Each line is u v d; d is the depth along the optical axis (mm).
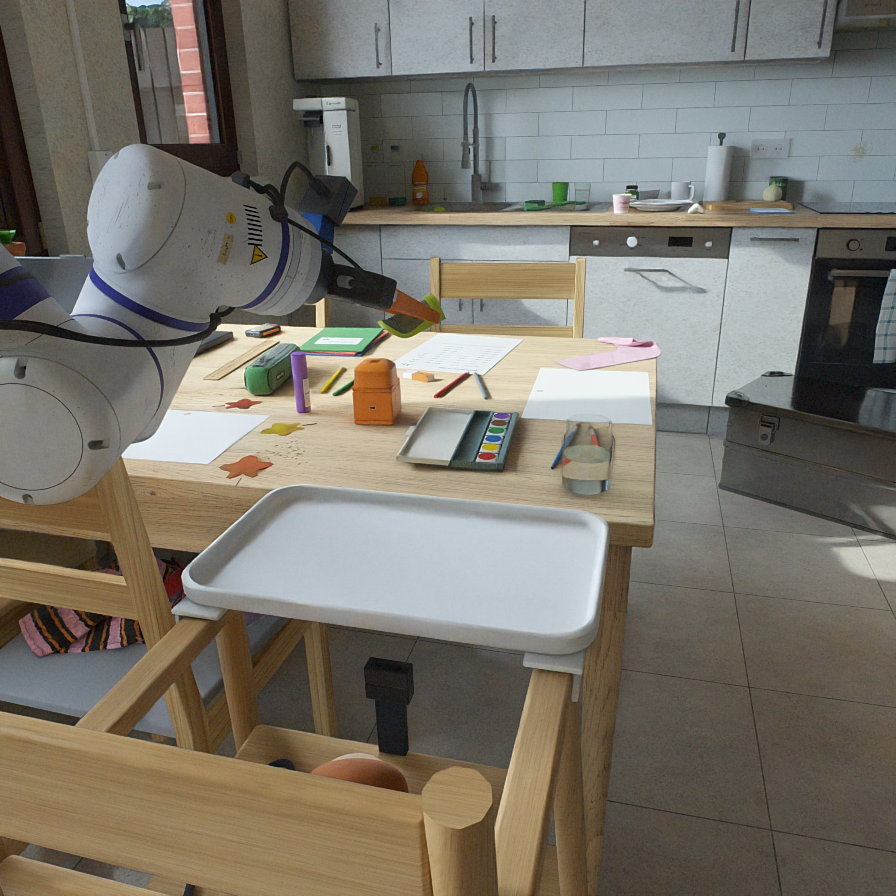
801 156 3156
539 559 796
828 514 2447
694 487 2706
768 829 1358
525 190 3490
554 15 2911
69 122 2061
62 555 1432
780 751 1531
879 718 1611
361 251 3205
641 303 2991
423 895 362
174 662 674
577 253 2980
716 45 2812
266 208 618
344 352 1618
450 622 668
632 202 3057
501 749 1555
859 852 1309
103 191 567
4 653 1153
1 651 1158
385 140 3566
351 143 3163
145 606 882
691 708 1654
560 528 859
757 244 2804
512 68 3019
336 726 1474
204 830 386
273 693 1729
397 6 3040
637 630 1923
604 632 979
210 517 1095
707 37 2810
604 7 2859
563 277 2036
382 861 360
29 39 1907
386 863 360
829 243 2718
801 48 2748
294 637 1272
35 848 1351
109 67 2193
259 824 373
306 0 3119
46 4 1950
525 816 509
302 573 780
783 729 1589
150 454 1117
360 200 3322
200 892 661
